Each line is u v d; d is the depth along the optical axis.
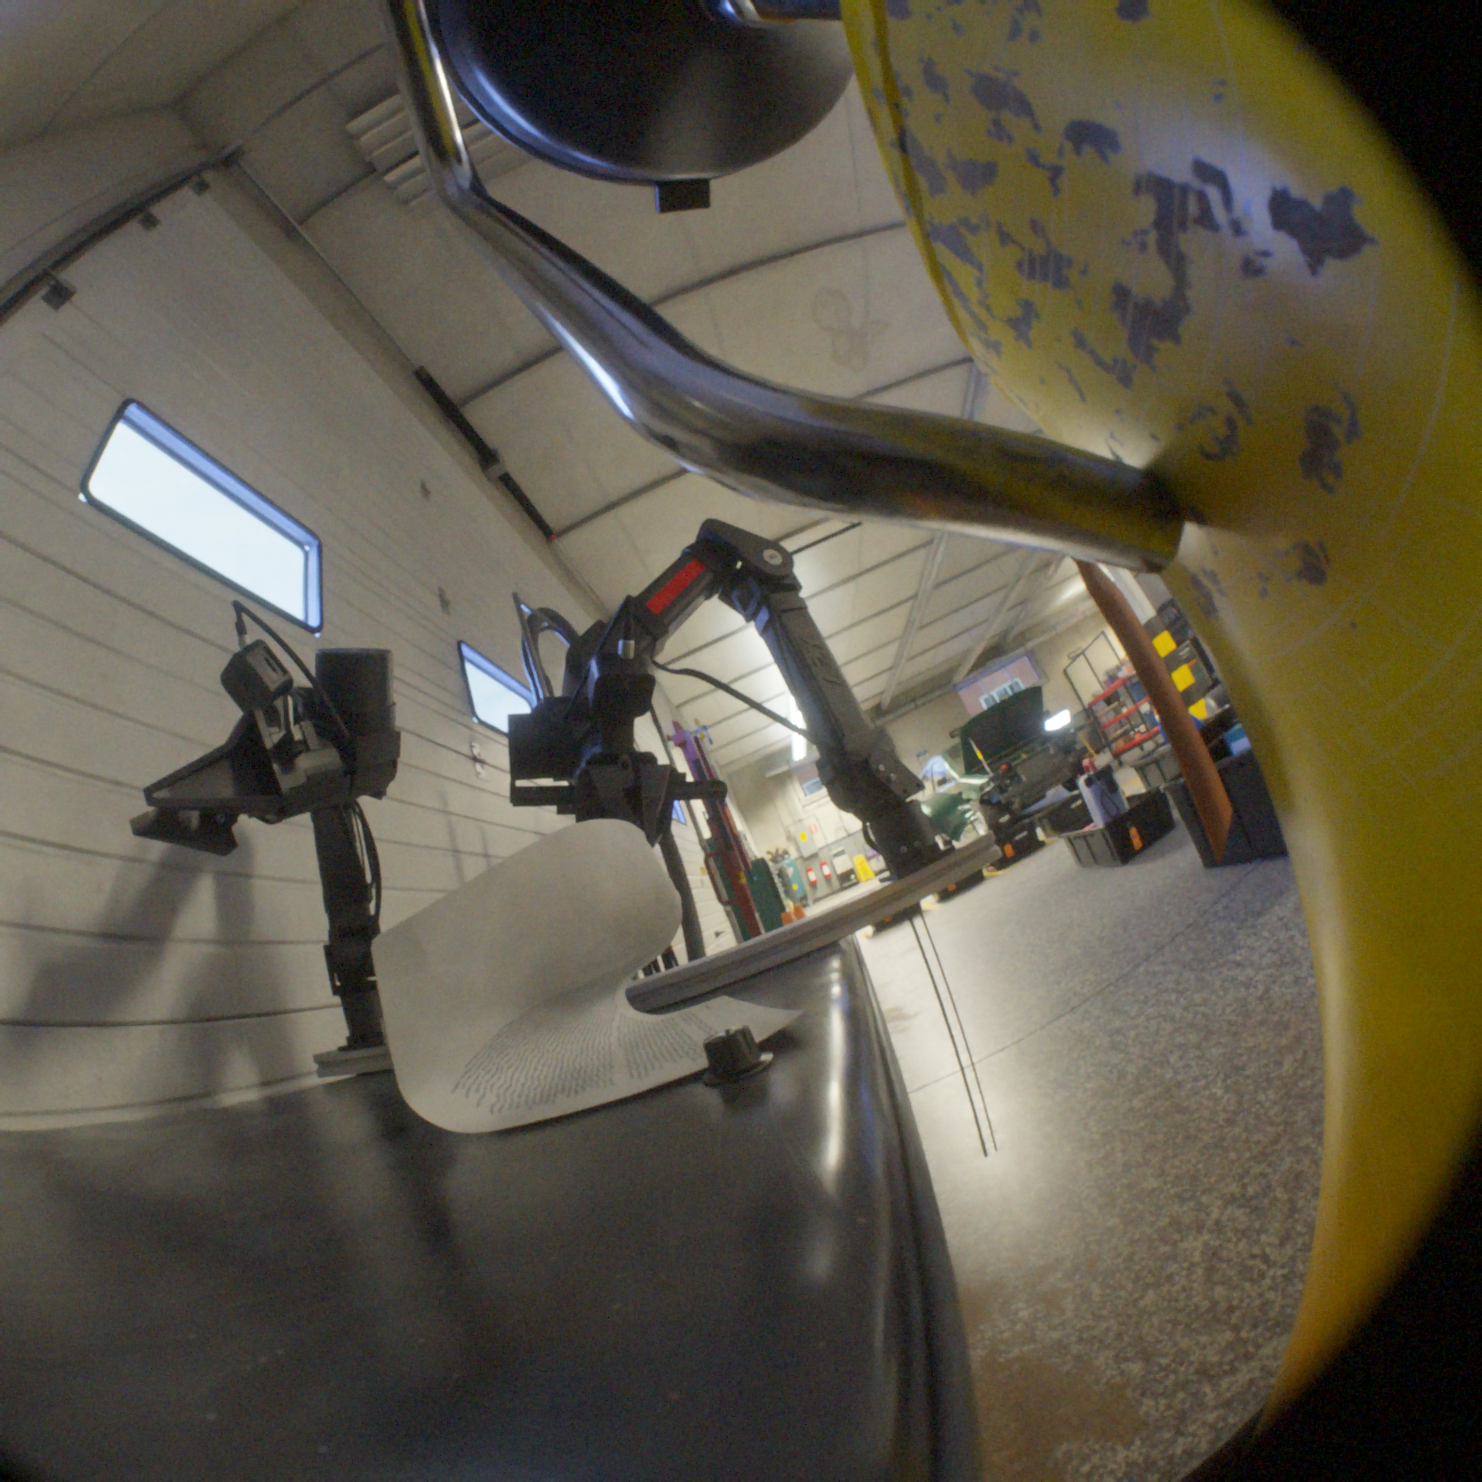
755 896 4.809
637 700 0.424
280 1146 0.206
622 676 0.404
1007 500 0.072
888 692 11.255
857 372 3.514
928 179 0.065
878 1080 0.148
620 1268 0.074
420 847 1.132
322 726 0.362
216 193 1.109
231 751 0.282
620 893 0.295
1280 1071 0.224
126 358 0.662
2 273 0.347
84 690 0.507
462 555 2.158
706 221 2.245
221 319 1.001
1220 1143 0.227
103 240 0.561
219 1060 0.484
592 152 0.306
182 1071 0.428
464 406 2.938
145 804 0.554
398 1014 0.185
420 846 1.131
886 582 6.877
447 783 1.350
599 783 0.390
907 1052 1.194
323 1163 0.174
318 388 1.447
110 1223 0.078
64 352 0.506
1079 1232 0.282
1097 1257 0.225
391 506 1.683
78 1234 0.061
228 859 0.656
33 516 0.456
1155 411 0.054
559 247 0.114
